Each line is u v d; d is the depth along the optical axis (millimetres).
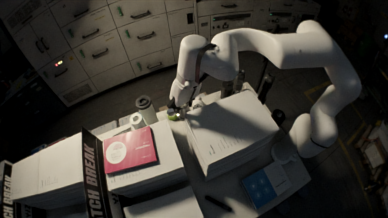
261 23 2179
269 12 2017
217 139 531
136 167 565
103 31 1570
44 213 658
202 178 741
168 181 664
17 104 1641
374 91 1833
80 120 2175
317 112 408
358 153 1347
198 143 538
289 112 1859
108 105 2254
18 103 1642
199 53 337
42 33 1197
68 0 1087
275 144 769
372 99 1741
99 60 1851
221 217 633
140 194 707
